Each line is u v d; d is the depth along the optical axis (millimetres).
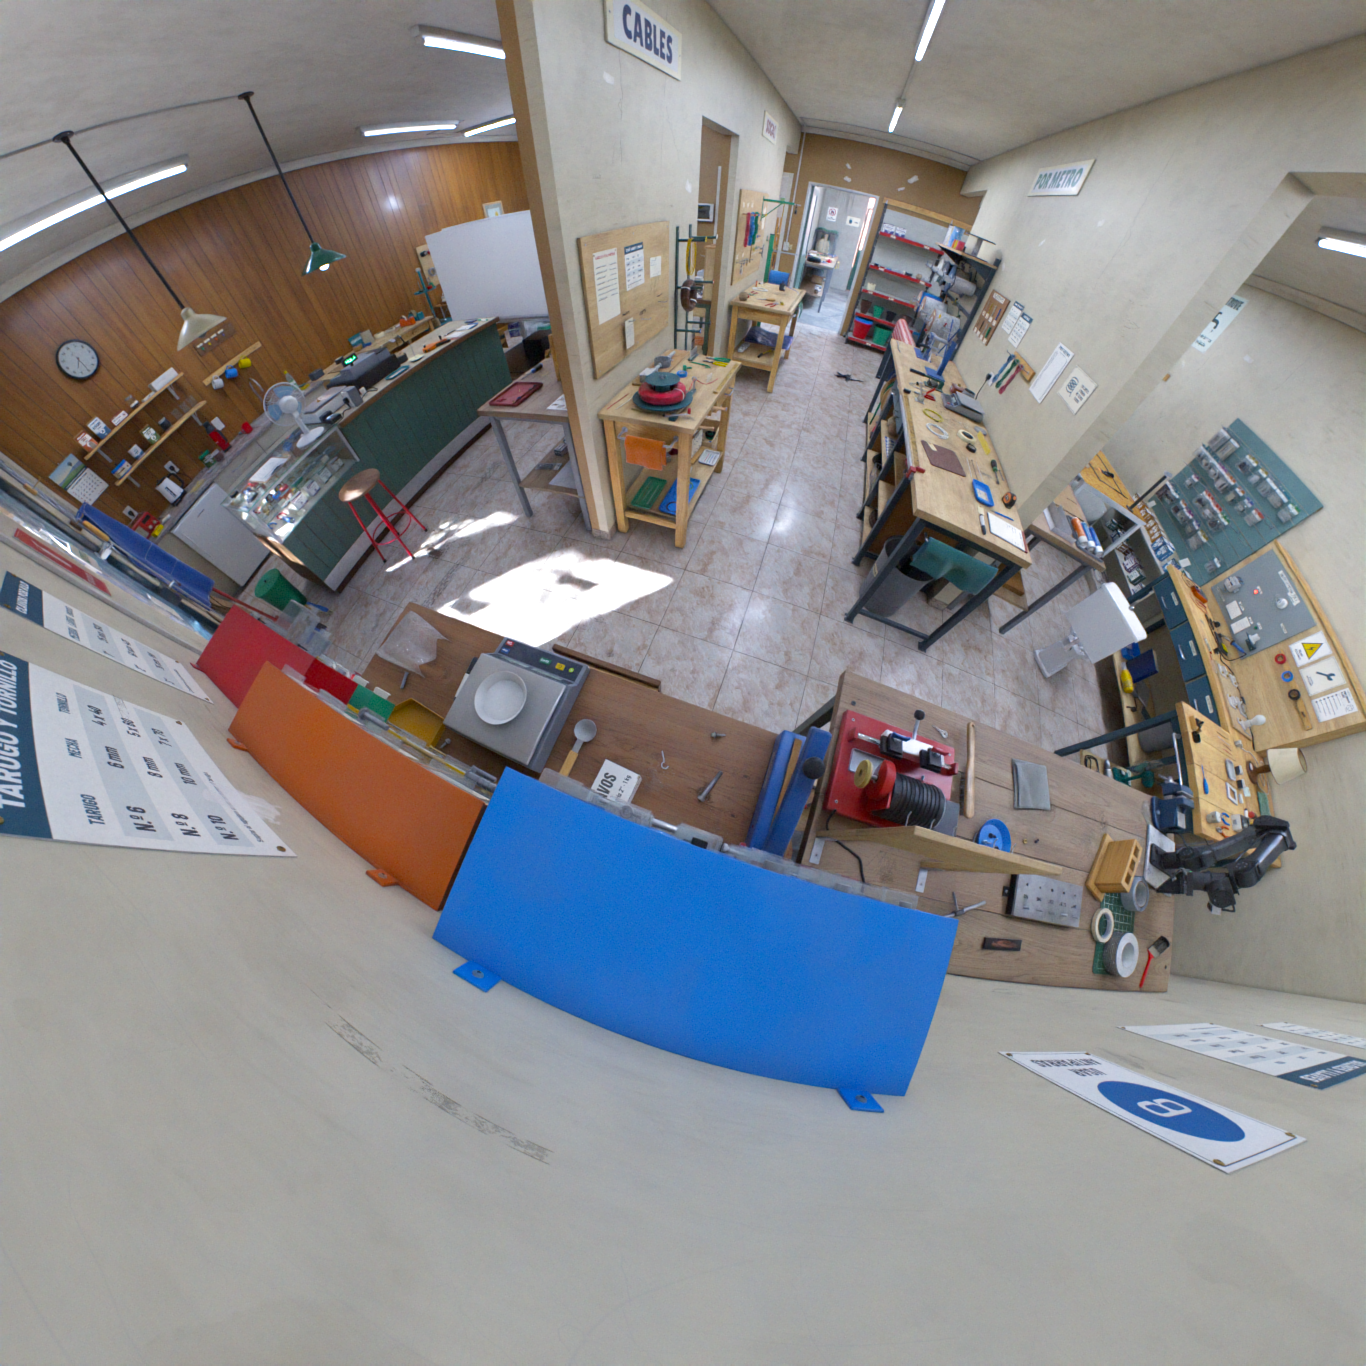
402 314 2795
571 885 237
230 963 85
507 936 220
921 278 2935
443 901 267
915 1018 190
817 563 2245
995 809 789
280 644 463
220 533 1866
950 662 1972
